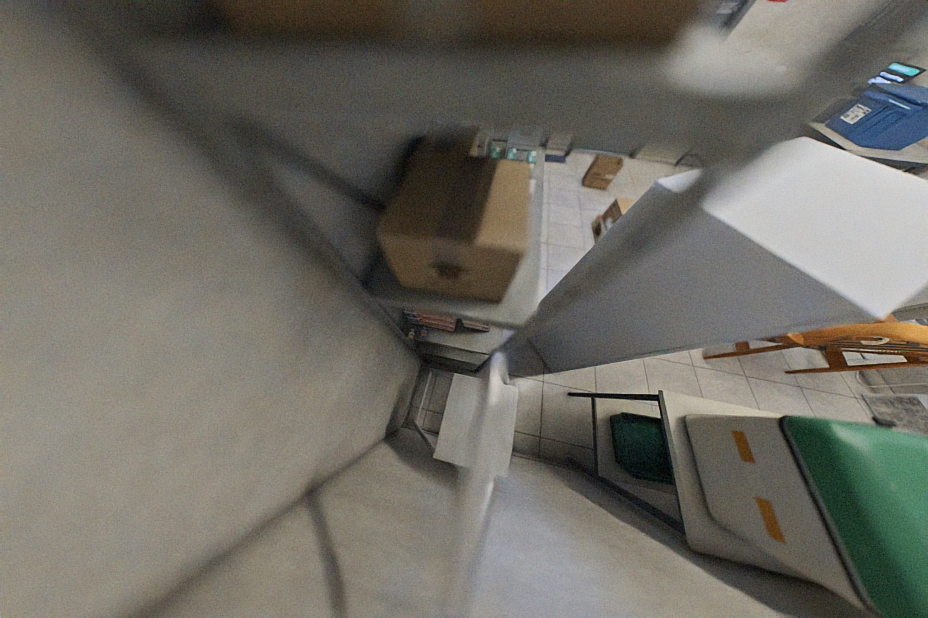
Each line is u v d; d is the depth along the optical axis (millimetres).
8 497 122
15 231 108
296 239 281
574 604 320
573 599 328
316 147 275
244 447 272
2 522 121
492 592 311
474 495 194
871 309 324
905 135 1284
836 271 364
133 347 159
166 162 154
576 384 1432
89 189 126
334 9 112
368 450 765
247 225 218
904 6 59
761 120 88
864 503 352
